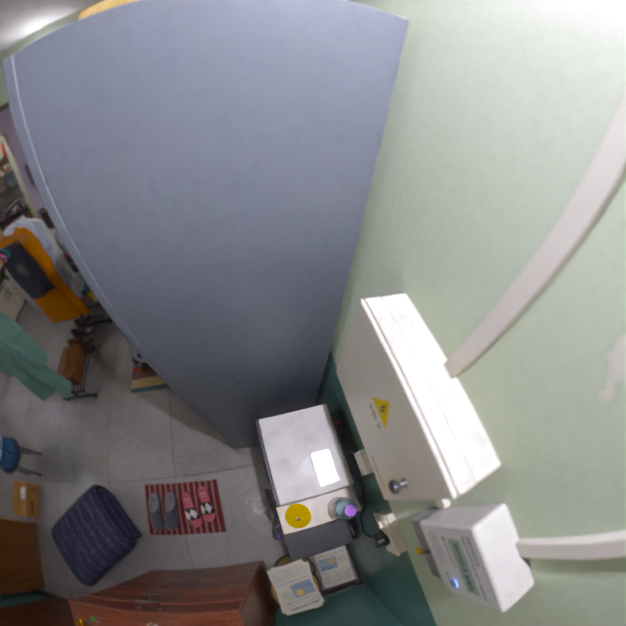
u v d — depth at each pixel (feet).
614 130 0.199
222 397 2.608
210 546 3.620
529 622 0.355
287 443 2.232
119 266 1.033
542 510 0.514
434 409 0.851
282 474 2.038
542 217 0.493
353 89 0.764
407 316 1.125
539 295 0.559
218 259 1.263
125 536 2.782
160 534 3.478
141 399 5.343
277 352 2.207
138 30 0.313
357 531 3.006
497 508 0.670
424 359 0.987
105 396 5.110
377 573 2.382
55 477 3.305
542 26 0.198
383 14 0.491
